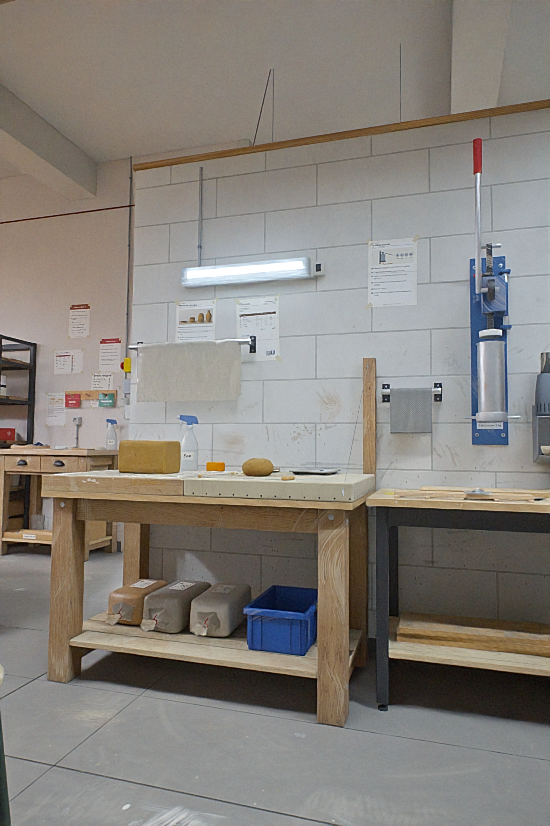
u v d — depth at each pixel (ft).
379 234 8.112
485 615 7.381
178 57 11.844
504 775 5.023
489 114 7.726
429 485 7.691
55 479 6.962
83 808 4.513
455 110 11.873
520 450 7.381
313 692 6.678
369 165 8.219
